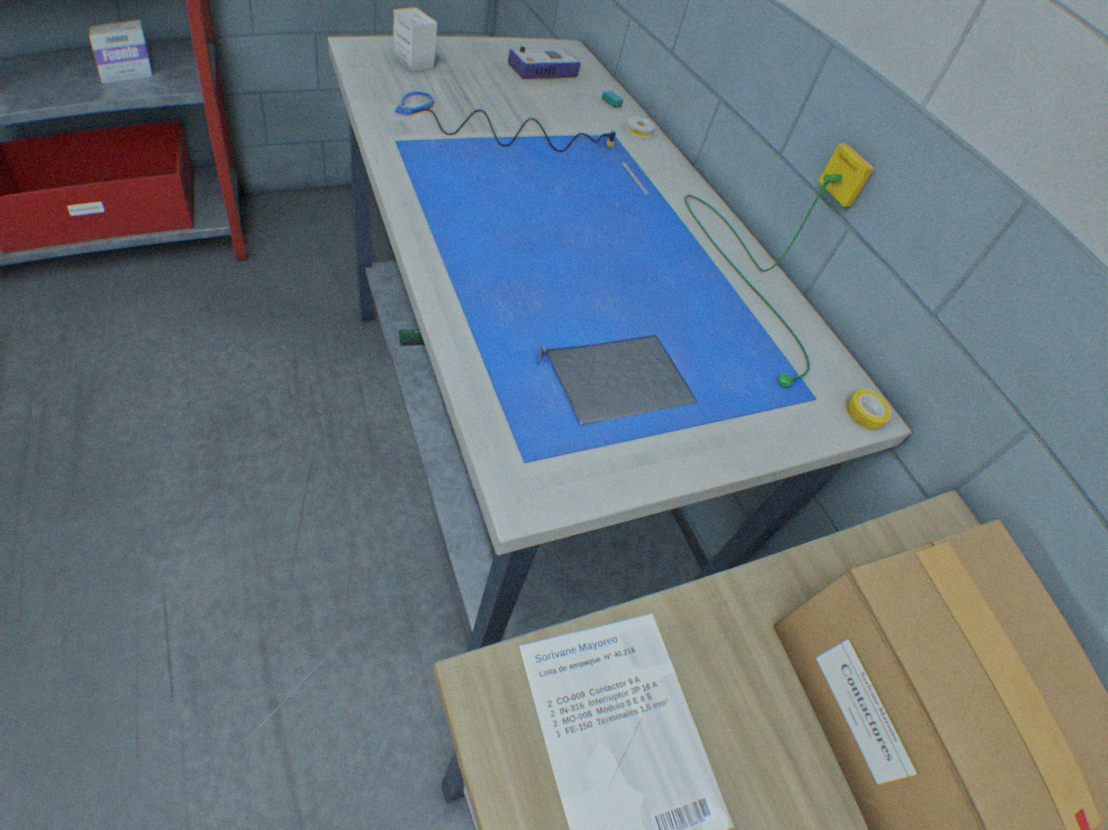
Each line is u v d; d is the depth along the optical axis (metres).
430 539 1.579
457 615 1.472
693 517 1.497
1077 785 0.440
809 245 1.016
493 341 0.843
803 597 0.685
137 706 1.222
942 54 0.728
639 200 1.124
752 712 0.597
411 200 1.010
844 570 0.716
